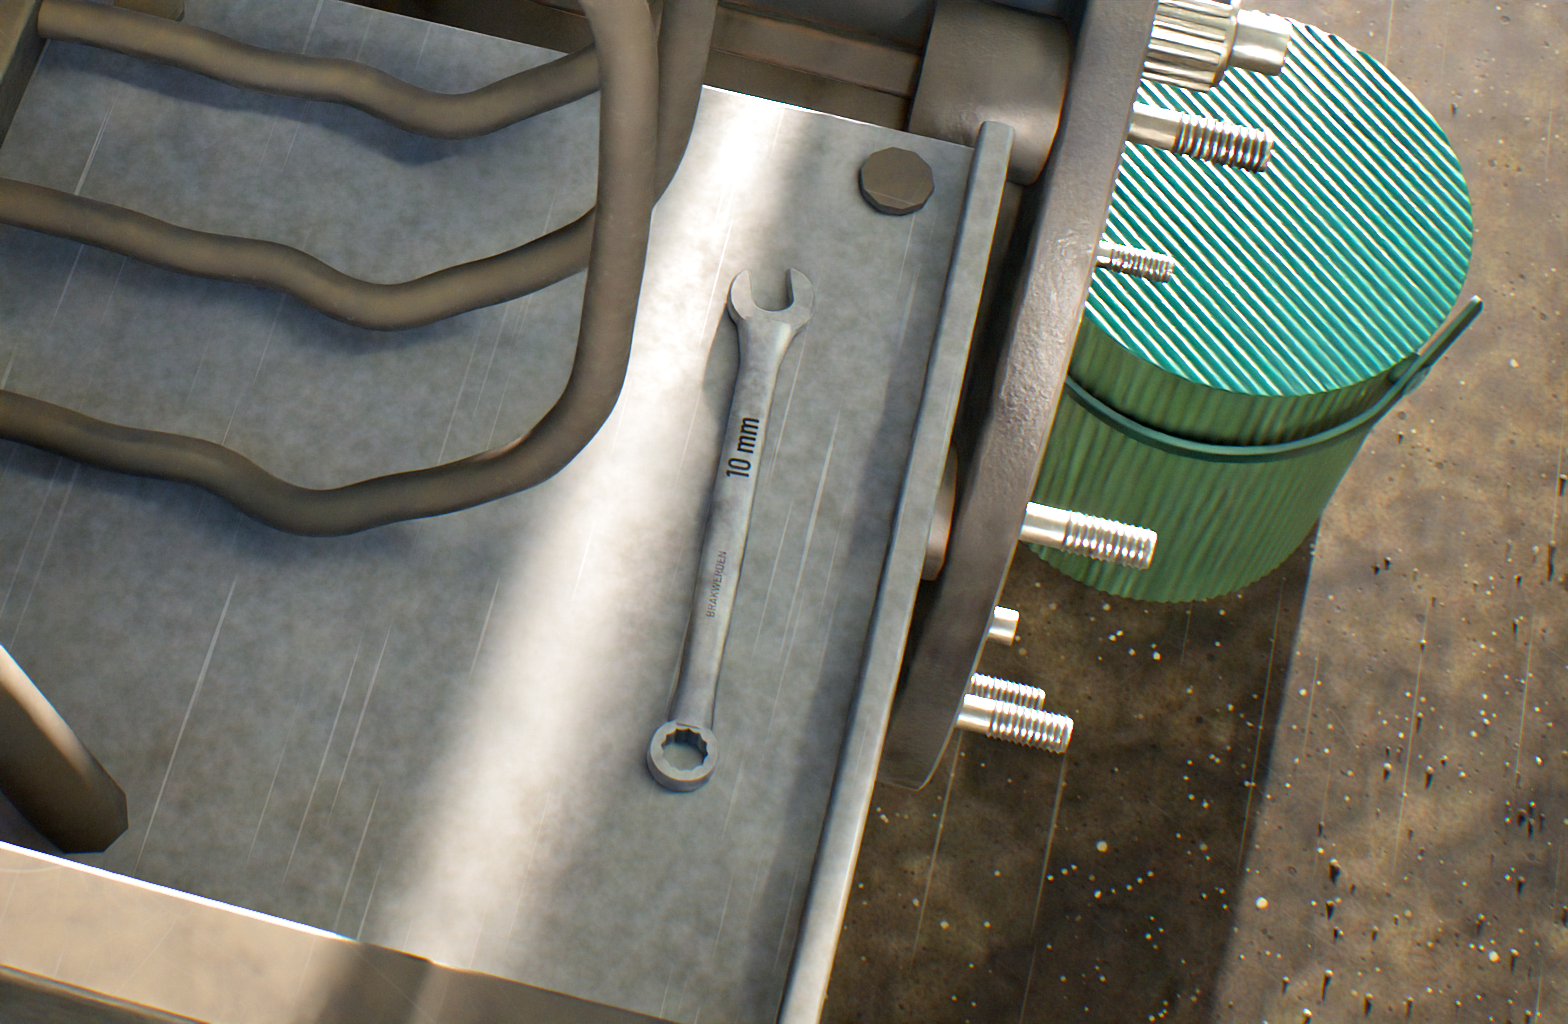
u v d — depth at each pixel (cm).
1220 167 224.6
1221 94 228.3
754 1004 81.6
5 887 75.0
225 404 91.6
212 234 92.9
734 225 95.2
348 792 84.9
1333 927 227.2
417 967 74.0
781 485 90.3
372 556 88.9
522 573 88.7
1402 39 273.0
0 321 93.1
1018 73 113.5
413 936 82.6
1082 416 227.2
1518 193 264.0
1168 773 234.3
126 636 87.4
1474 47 272.6
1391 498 247.5
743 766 85.4
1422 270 219.8
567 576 88.6
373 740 85.8
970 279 92.5
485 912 83.0
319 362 92.4
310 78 96.0
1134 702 237.6
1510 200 263.6
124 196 95.6
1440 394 252.9
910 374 92.4
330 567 88.7
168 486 90.1
